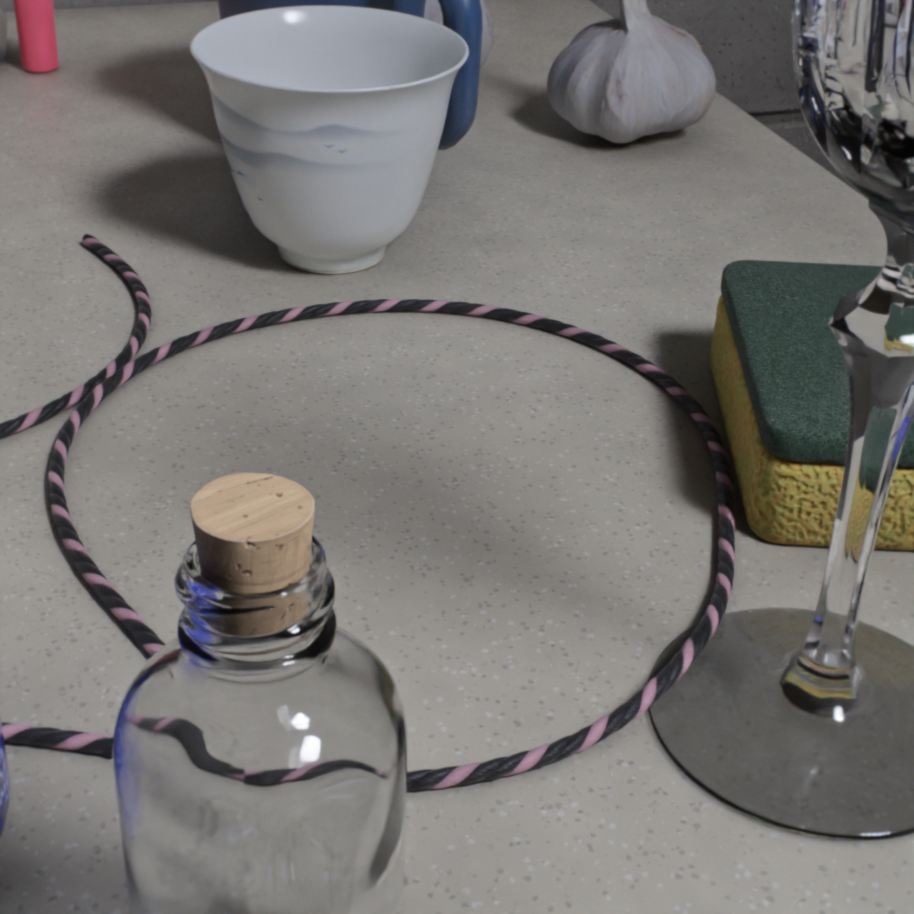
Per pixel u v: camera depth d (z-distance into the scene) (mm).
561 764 286
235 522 178
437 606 326
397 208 449
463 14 471
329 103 413
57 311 438
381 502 360
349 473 370
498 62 655
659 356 429
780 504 344
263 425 388
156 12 700
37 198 508
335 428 388
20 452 373
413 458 377
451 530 351
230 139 438
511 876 262
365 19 477
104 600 320
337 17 478
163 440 380
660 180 544
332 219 442
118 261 460
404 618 322
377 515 355
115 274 461
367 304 442
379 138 426
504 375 416
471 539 348
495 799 278
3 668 304
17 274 458
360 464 374
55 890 256
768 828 274
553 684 306
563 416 398
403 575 336
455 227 501
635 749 291
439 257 480
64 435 373
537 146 569
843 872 266
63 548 339
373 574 335
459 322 442
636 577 338
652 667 312
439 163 550
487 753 288
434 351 426
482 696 302
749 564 344
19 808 272
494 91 622
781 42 837
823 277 404
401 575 336
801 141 876
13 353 416
